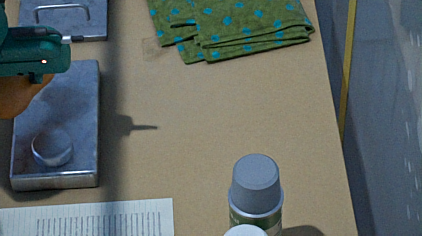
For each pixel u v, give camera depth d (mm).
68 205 1467
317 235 1423
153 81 1620
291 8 1672
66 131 1511
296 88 1602
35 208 1465
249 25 1661
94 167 1467
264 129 1550
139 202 1467
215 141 1537
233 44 1651
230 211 1279
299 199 1464
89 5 1719
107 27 1698
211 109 1578
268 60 1642
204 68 1635
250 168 1238
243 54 1644
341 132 1921
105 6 1716
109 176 1500
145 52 1661
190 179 1492
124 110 1582
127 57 1655
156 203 1465
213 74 1626
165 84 1615
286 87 1604
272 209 1256
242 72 1627
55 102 1547
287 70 1627
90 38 1674
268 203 1244
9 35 1357
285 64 1636
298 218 1443
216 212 1453
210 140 1539
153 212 1455
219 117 1567
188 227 1438
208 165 1508
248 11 1670
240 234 1177
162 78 1623
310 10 1714
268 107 1578
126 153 1527
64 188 1483
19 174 1462
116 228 1439
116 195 1477
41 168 1467
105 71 1636
